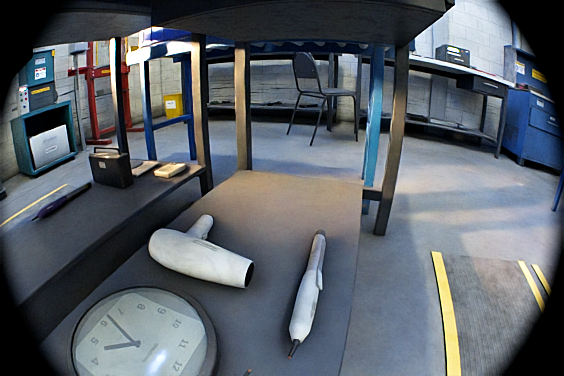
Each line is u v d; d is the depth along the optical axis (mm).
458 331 489
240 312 397
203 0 357
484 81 1860
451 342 464
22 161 1499
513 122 2038
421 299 628
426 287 669
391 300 642
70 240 530
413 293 655
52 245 496
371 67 1176
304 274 453
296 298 405
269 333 359
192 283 453
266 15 432
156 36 1068
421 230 958
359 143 2216
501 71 2182
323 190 835
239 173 968
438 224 992
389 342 513
